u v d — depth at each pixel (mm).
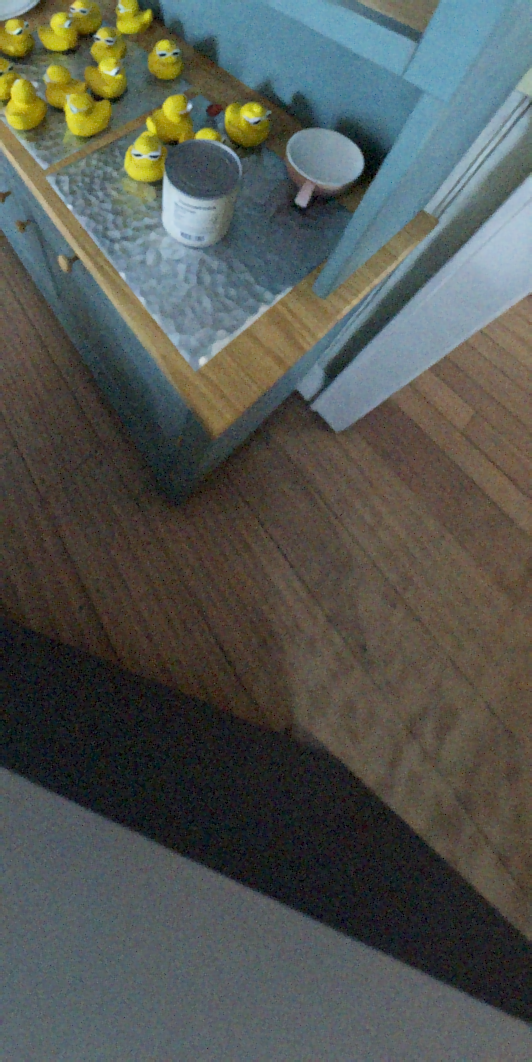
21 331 1428
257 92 866
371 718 905
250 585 1035
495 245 628
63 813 294
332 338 956
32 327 1436
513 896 774
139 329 565
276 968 230
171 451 882
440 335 781
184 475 883
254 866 317
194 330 563
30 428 1248
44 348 1392
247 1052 180
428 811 832
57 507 1131
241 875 300
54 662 652
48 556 1070
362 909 314
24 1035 156
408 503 1134
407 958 279
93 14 997
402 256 634
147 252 637
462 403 1286
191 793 394
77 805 309
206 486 1159
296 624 993
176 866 283
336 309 580
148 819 326
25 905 211
